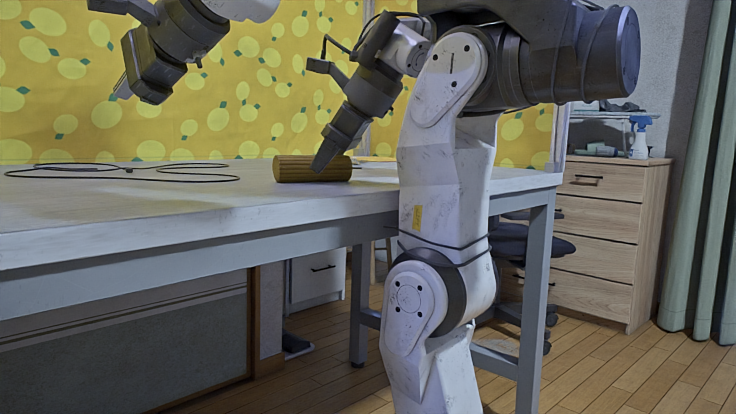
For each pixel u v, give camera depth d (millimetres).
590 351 2170
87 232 520
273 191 811
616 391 1844
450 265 783
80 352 1416
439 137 760
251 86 1501
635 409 1731
